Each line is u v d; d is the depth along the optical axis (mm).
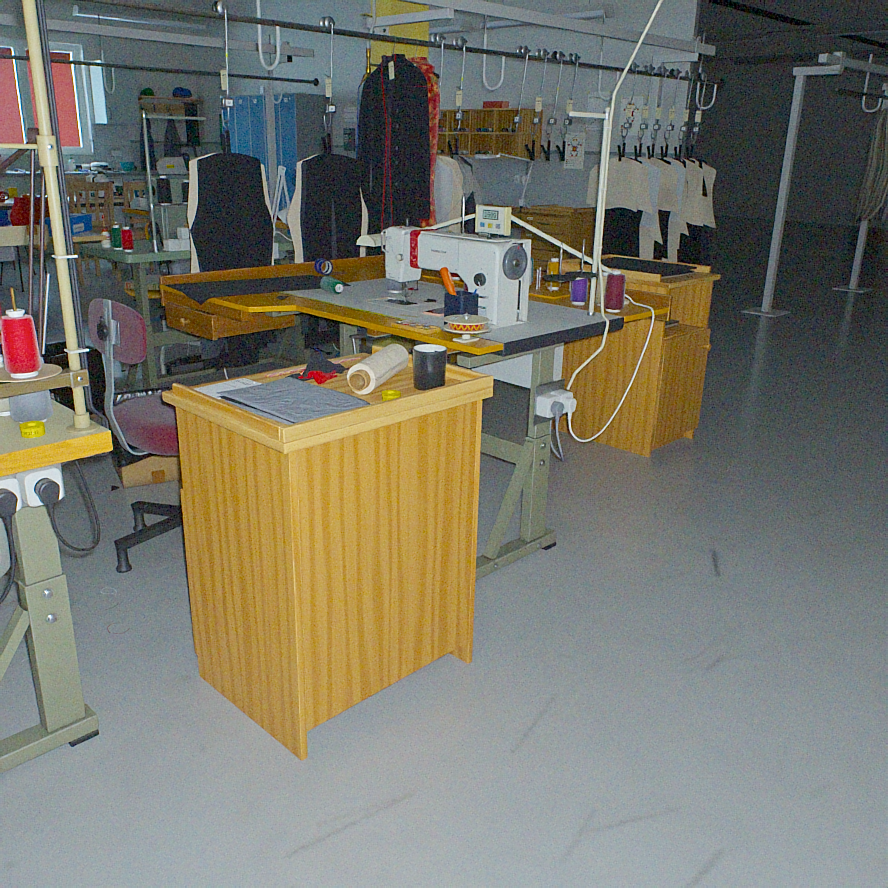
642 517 3164
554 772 1863
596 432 3954
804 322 6877
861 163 15958
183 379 4851
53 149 1427
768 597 2615
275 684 1886
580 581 2687
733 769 1884
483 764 1882
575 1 7025
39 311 1736
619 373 3791
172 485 3362
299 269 3650
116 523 3020
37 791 1776
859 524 3145
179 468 3402
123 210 6903
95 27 5514
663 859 1641
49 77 1399
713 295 8068
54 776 1819
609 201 5381
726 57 17297
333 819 1720
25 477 1530
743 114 17310
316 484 1706
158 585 2607
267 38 9983
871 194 7268
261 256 3596
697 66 6482
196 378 4877
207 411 1788
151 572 2684
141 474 3336
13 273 8453
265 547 1781
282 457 1655
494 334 2479
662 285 3520
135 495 3260
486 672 2212
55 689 1852
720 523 3128
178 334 4383
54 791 1777
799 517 3194
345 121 9335
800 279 9213
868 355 5795
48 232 3865
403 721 2017
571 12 6562
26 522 1718
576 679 2191
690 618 2488
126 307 2394
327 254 3846
